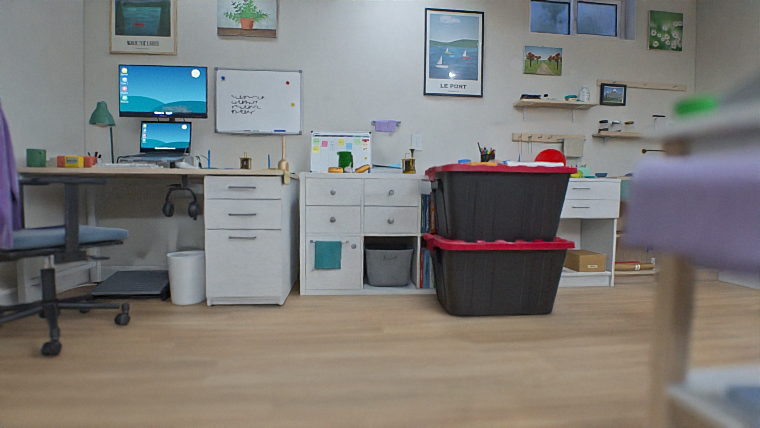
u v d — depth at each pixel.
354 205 2.202
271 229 1.950
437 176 1.945
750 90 0.463
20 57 1.903
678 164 0.493
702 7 2.775
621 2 2.870
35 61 2.004
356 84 2.590
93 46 2.399
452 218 1.804
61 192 2.222
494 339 1.552
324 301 2.086
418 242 2.241
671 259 0.601
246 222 1.920
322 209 2.190
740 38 2.496
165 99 2.244
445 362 1.335
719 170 0.423
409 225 2.230
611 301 2.116
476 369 1.282
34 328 1.582
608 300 2.137
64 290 2.199
